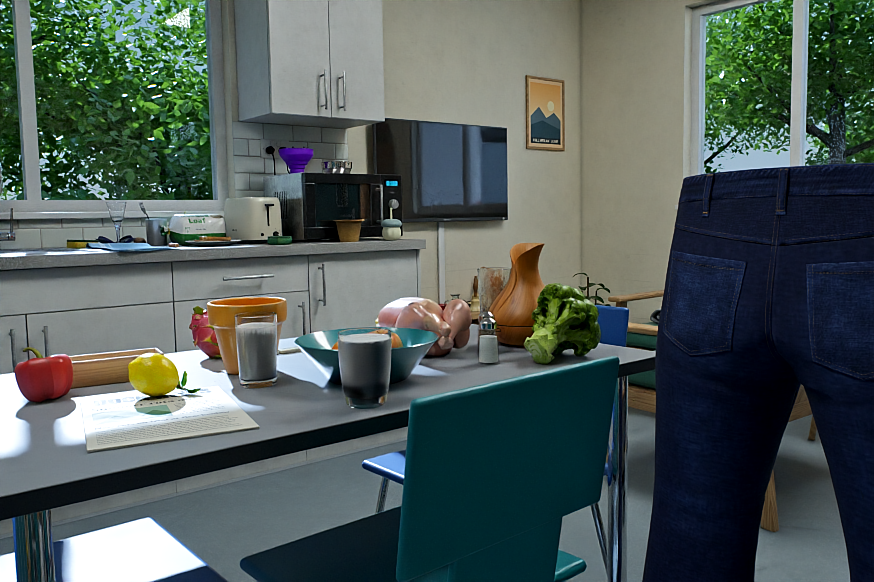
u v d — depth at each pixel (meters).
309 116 3.284
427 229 4.112
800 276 1.025
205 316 1.540
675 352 1.177
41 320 2.420
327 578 1.178
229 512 2.626
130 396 1.200
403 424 1.103
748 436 1.147
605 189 4.718
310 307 3.027
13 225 2.865
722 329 1.106
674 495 1.241
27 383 1.163
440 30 4.090
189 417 1.065
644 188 4.493
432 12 4.050
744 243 1.093
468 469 0.965
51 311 2.437
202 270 2.741
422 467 0.910
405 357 1.239
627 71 4.531
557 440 1.077
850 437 1.001
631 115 4.530
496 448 0.993
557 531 1.127
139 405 1.140
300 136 3.596
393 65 3.912
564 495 1.118
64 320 2.462
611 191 4.683
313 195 3.127
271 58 3.130
